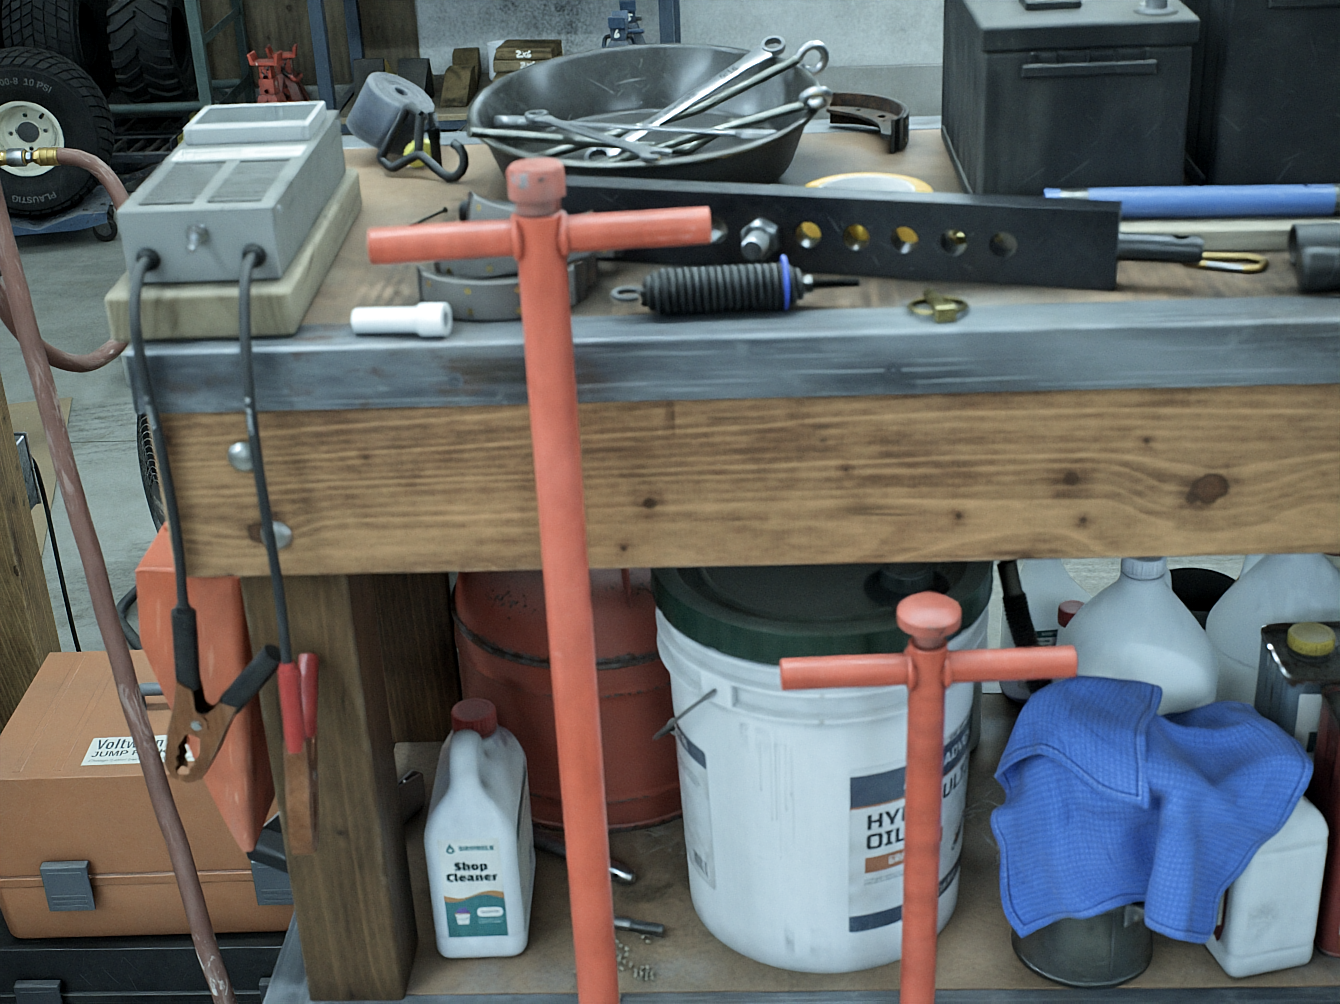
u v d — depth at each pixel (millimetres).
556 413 1304
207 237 1381
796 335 1357
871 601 1594
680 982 1710
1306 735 1726
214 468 1427
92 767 2349
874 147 1789
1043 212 1396
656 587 1636
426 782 2016
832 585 1622
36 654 2867
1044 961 1687
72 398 4575
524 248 1257
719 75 1760
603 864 1474
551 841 1877
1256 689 1809
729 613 1566
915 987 1563
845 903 1673
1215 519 1416
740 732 1613
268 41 6509
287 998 1713
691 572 1655
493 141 1625
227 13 6472
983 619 1654
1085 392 1373
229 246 1384
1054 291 1410
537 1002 1694
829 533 1433
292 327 1392
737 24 6435
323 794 1605
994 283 1432
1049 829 1612
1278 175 1559
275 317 1387
